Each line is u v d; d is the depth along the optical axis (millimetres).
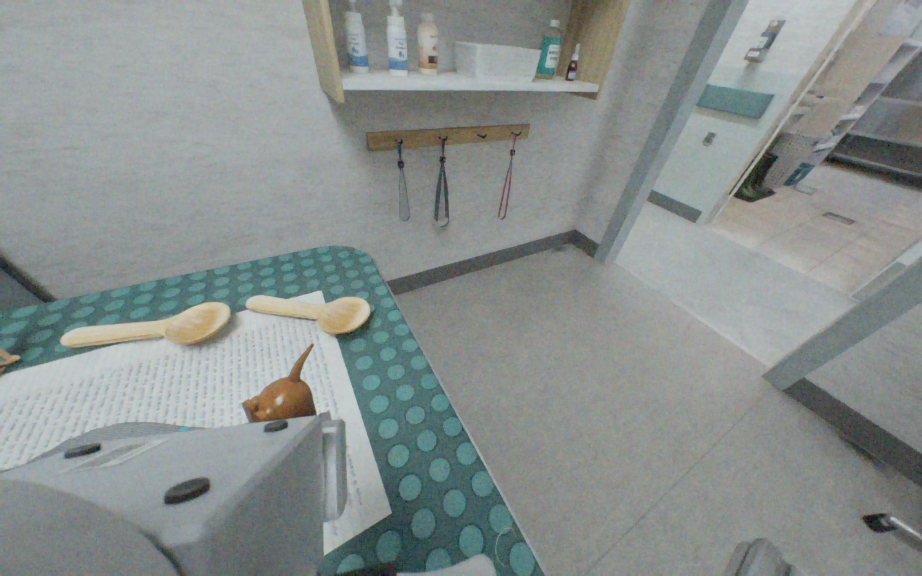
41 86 650
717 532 899
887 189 3757
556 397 1197
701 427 1149
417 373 327
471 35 1008
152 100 741
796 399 1274
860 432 1135
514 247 1833
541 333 1451
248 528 53
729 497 973
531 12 1058
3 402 270
